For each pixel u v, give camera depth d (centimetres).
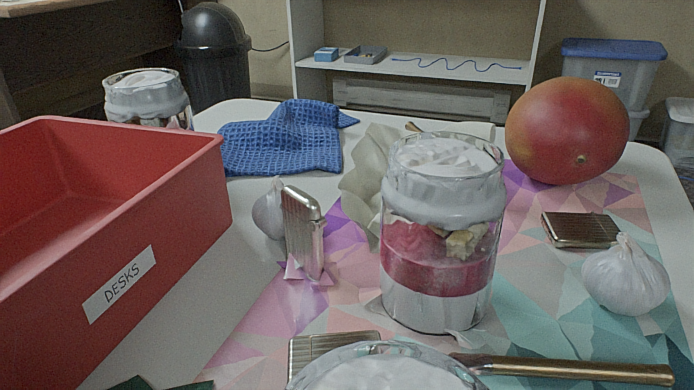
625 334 29.9
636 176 48.6
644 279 29.1
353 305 32.4
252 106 70.5
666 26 213.1
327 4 265.2
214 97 242.0
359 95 277.4
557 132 41.0
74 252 25.1
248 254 38.3
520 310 31.9
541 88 44.7
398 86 271.9
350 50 250.6
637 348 28.9
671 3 208.6
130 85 43.4
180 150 40.0
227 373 27.9
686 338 29.7
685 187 194.9
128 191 44.4
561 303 32.4
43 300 24.2
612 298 29.6
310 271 34.7
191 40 227.8
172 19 298.6
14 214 41.9
